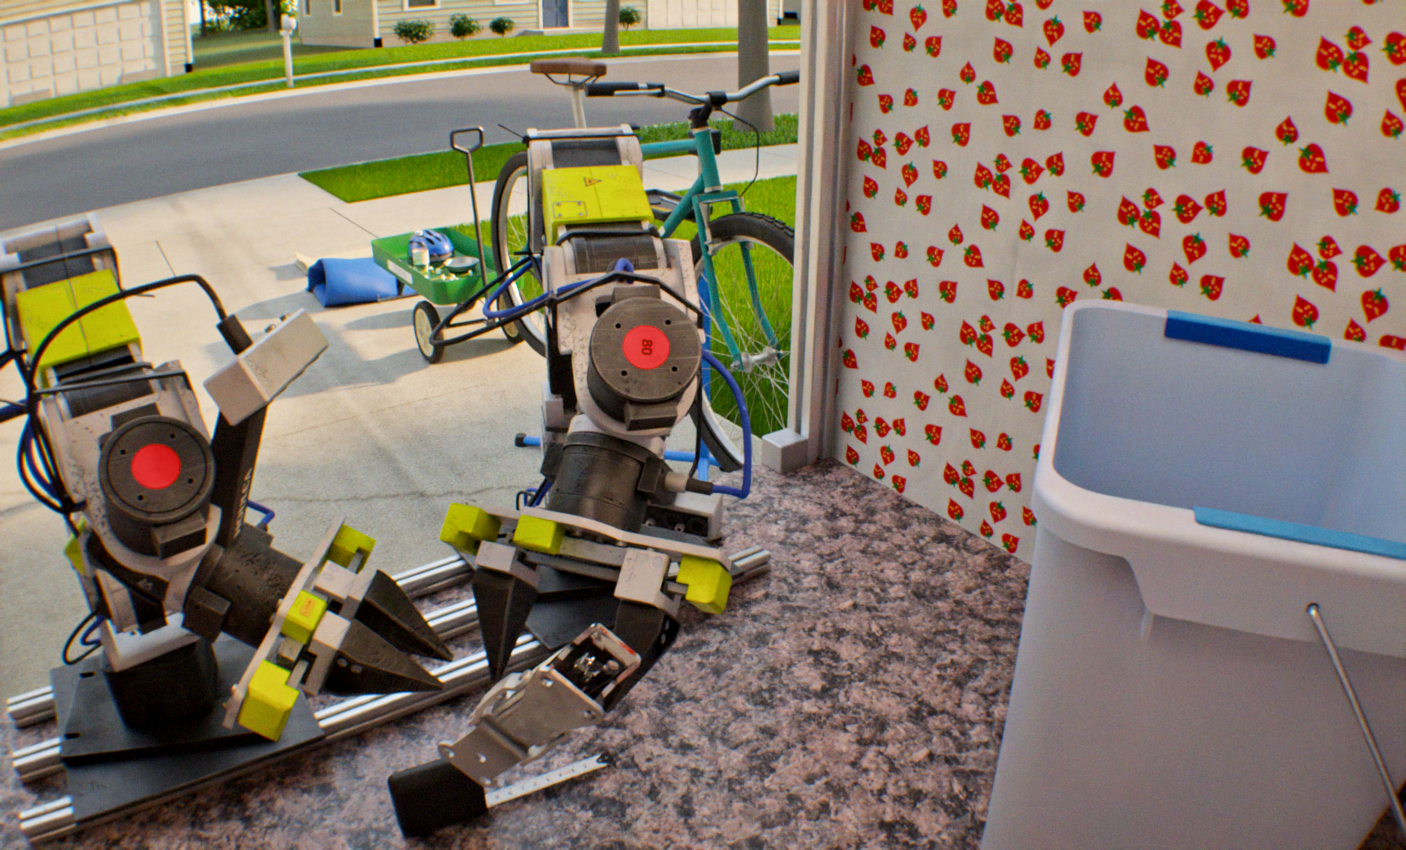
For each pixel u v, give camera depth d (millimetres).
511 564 545
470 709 776
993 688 796
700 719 769
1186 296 753
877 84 971
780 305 4510
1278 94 638
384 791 688
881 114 979
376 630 527
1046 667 459
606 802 687
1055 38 787
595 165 689
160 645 676
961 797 685
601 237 621
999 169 877
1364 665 387
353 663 489
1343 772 414
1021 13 807
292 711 726
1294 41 613
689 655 844
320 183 7532
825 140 1005
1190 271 744
